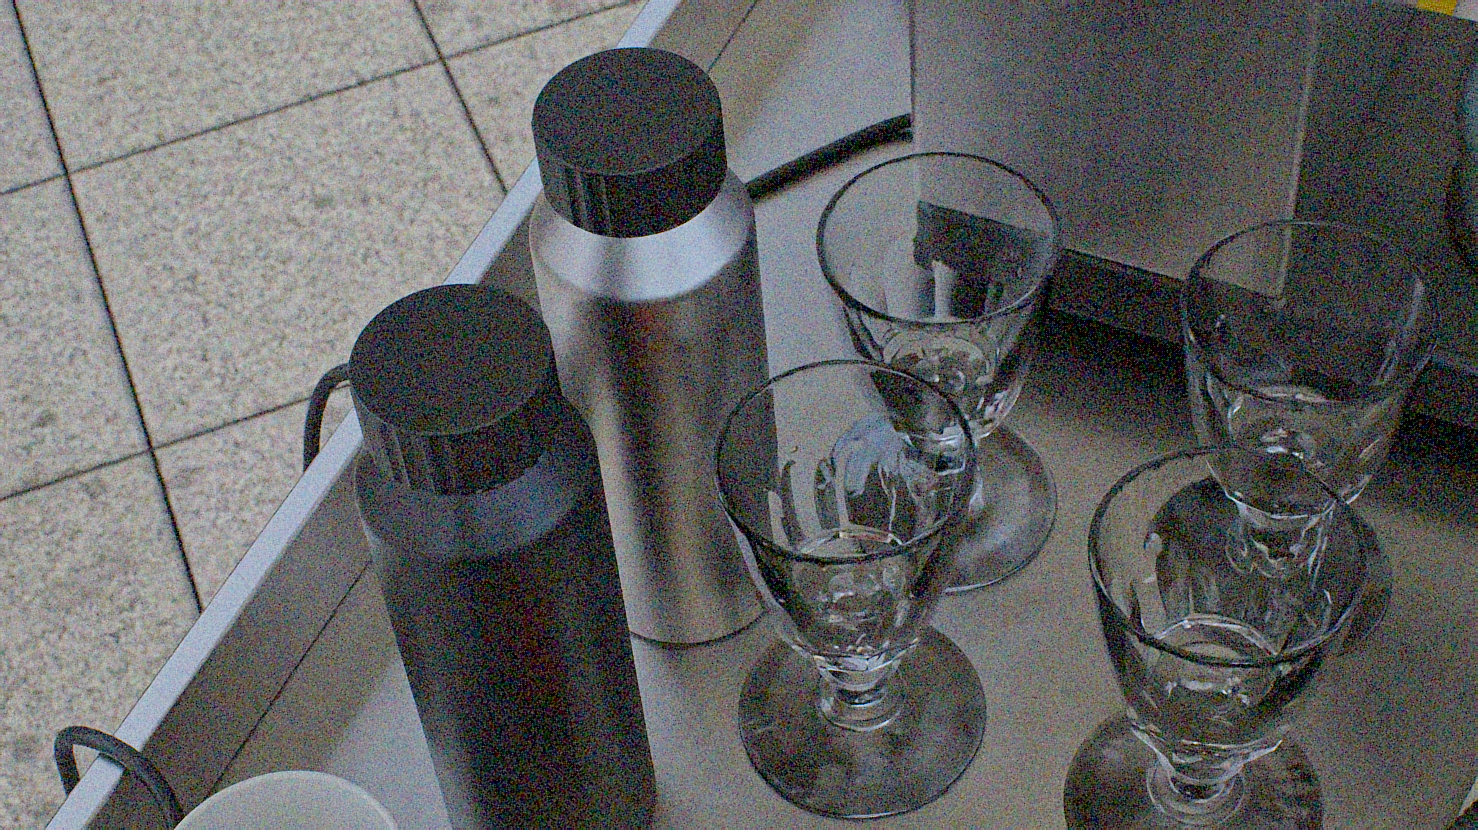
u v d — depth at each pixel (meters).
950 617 1.012
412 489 0.783
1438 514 1.028
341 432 1.019
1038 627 1.006
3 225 2.514
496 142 2.541
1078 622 1.006
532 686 0.846
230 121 2.595
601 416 0.913
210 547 2.225
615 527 0.964
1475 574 1.007
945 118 1.039
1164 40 0.957
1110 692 0.983
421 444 0.762
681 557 0.968
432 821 0.967
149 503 2.263
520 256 1.100
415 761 0.985
